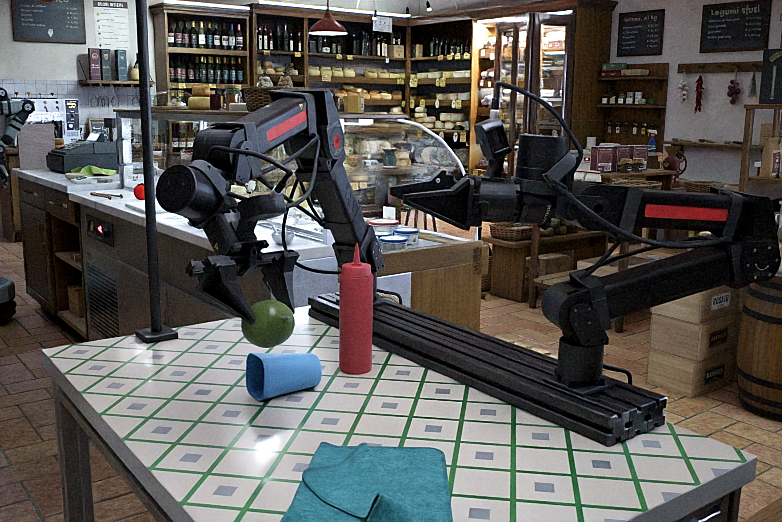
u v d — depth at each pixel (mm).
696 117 7438
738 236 1076
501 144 967
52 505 2583
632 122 7974
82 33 7906
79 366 1244
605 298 1019
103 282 3720
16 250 7049
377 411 1076
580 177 4800
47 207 4348
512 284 5391
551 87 8443
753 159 7034
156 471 892
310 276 2439
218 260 955
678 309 3622
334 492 836
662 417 1030
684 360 3624
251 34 8730
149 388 1152
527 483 873
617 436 975
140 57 1302
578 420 1010
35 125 4778
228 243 994
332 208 1355
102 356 1295
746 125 4022
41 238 4525
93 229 3740
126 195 3736
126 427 1012
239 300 959
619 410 982
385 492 831
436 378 1209
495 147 966
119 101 8262
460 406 1097
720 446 972
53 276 4480
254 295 2450
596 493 851
